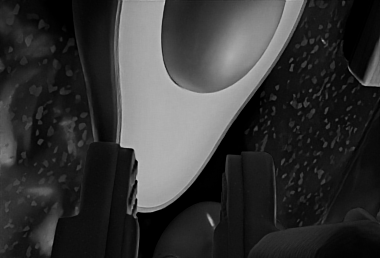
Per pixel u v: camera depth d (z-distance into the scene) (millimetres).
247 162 198
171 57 275
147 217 385
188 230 385
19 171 332
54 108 328
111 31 263
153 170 299
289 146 420
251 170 196
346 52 412
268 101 396
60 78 323
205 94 297
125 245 179
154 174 301
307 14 384
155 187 304
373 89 438
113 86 273
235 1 262
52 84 322
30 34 307
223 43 267
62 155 341
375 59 397
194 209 391
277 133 410
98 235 178
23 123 323
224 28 264
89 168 195
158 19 270
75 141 341
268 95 394
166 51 275
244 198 190
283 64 390
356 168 461
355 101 434
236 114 311
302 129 419
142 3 264
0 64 305
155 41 273
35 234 352
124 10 261
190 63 272
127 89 276
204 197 401
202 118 301
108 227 182
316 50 399
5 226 341
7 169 328
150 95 283
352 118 439
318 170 442
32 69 314
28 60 311
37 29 307
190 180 312
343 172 458
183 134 300
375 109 449
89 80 283
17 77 312
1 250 345
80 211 186
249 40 269
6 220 339
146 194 303
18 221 343
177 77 280
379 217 2429
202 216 388
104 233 179
